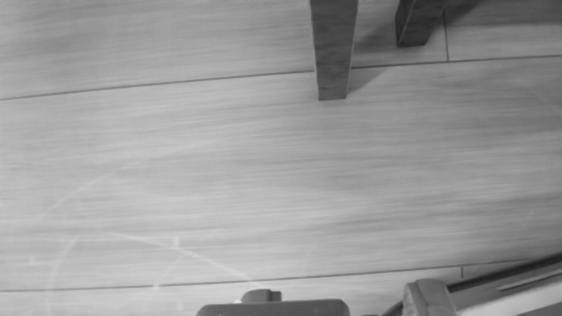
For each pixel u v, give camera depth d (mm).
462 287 699
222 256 824
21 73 848
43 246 835
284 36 834
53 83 845
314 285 817
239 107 832
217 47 837
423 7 665
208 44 838
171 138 834
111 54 844
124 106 839
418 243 813
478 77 820
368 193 819
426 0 643
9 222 839
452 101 820
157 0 844
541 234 806
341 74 680
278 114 829
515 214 809
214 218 826
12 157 843
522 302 550
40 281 833
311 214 821
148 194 832
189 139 833
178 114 835
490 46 821
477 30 823
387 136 822
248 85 833
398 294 811
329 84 725
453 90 821
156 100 838
